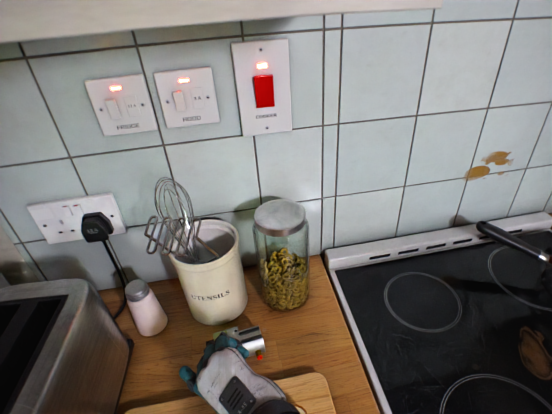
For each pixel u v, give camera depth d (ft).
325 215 2.330
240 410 1.163
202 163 1.933
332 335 1.982
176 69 1.622
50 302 1.493
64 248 2.073
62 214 1.908
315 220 2.338
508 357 1.825
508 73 1.976
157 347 1.959
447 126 2.109
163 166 1.896
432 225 2.598
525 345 1.874
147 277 2.341
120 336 1.785
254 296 2.246
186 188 2.004
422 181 2.326
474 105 2.059
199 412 1.598
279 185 2.120
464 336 1.948
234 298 2.010
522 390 1.676
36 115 1.610
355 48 1.730
